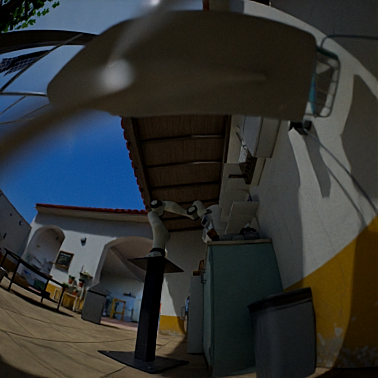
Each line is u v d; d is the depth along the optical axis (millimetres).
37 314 750
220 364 478
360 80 226
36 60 283
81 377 207
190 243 4191
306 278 564
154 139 2586
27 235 4105
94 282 3342
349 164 370
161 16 61
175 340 1849
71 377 177
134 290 8709
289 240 785
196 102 449
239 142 1926
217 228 2120
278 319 411
